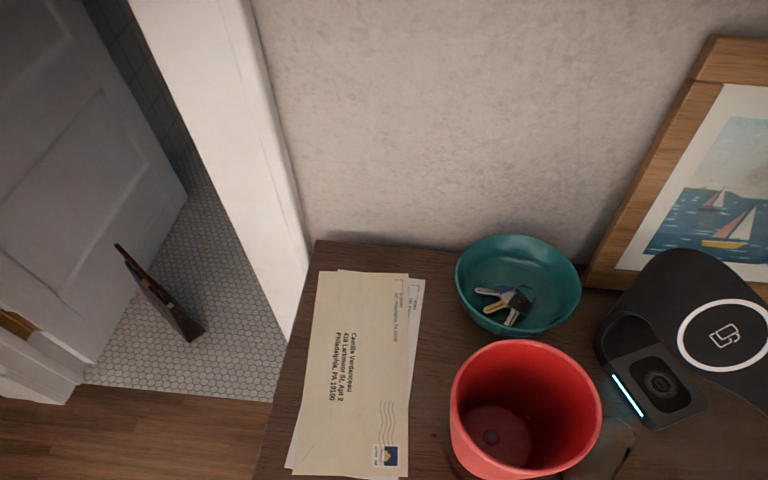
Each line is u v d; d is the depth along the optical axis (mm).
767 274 395
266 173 382
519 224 426
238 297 1375
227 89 315
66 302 1100
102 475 1088
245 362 1259
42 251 1022
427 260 438
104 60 1116
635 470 337
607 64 286
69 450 1117
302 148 370
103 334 1244
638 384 359
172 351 1271
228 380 1229
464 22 273
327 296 409
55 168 1027
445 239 456
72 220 1095
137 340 1286
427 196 405
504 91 309
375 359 376
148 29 283
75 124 1066
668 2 253
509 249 406
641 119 318
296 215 419
